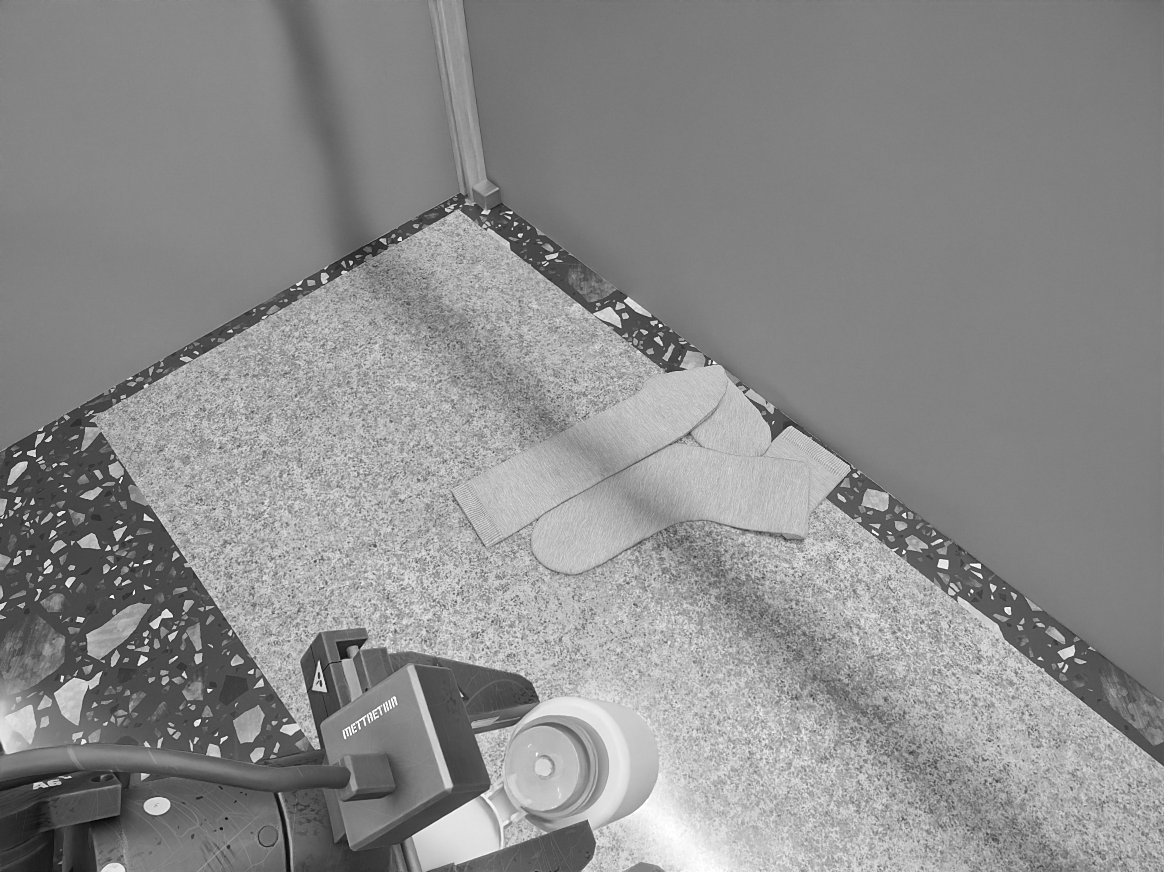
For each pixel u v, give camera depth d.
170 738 0.695
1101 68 0.453
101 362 0.899
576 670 0.725
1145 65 0.435
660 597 0.765
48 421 0.897
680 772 0.673
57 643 0.747
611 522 0.805
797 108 0.636
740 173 0.727
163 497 0.839
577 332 0.966
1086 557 0.673
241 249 0.936
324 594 0.772
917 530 0.804
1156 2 0.414
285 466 0.860
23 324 0.809
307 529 0.814
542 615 0.757
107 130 0.751
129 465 0.863
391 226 1.076
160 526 0.820
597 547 0.789
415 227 1.084
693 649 0.735
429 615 0.758
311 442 0.877
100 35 0.697
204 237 0.893
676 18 0.677
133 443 0.880
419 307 0.995
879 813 0.651
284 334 0.972
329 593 0.773
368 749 0.242
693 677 0.720
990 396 0.654
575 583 0.775
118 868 0.217
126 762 0.183
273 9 0.789
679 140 0.763
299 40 0.828
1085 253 0.524
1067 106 0.479
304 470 0.856
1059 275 0.547
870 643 0.735
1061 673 0.716
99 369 0.902
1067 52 0.462
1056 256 0.541
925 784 0.663
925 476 0.771
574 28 0.784
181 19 0.736
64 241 0.787
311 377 0.932
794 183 0.684
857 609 0.755
